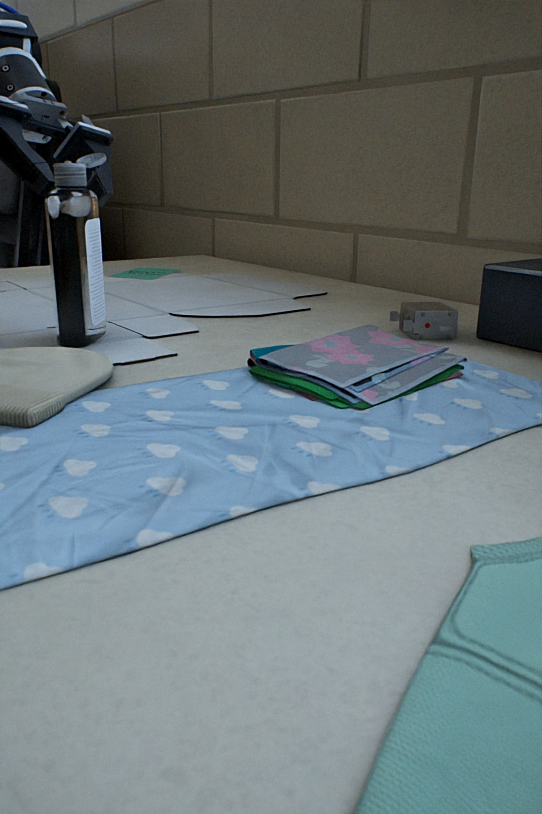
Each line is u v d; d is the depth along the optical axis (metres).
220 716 0.219
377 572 0.298
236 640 0.254
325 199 1.131
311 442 0.435
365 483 0.383
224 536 0.326
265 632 0.259
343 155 1.081
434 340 0.709
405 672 0.239
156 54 1.453
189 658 0.245
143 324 0.753
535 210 0.841
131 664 0.241
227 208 1.351
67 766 0.200
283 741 0.210
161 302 0.878
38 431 0.447
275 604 0.276
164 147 1.494
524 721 0.212
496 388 0.548
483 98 0.869
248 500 0.356
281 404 0.505
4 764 0.200
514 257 0.877
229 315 0.805
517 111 0.836
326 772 0.199
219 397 0.519
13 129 0.605
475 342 0.703
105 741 0.209
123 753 0.205
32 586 0.286
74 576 0.293
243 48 1.223
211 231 1.413
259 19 1.176
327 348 0.587
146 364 0.611
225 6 1.242
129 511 0.344
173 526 0.330
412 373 0.550
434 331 0.711
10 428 0.452
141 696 0.227
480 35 0.858
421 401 0.514
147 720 0.217
